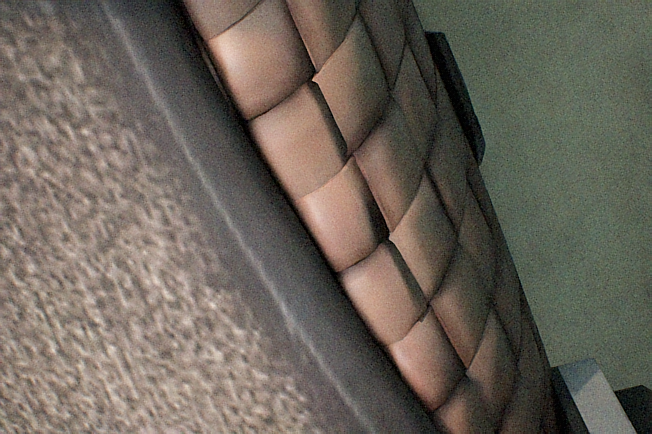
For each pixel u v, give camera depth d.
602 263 0.229
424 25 0.197
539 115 0.211
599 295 0.233
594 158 0.218
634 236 0.228
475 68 0.204
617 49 0.209
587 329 0.236
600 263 0.229
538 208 0.220
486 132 0.210
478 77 0.204
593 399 0.138
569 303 0.231
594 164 0.219
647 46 0.211
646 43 0.210
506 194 0.216
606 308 0.234
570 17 0.204
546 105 0.210
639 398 0.143
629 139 0.218
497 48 0.203
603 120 0.215
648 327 0.239
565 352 0.237
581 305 0.232
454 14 0.198
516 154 0.213
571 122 0.213
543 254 0.225
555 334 0.234
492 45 0.202
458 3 0.197
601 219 0.225
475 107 0.207
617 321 0.237
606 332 0.237
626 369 0.243
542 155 0.215
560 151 0.215
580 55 0.208
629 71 0.212
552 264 0.226
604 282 0.231
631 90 0.214
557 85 0.209
